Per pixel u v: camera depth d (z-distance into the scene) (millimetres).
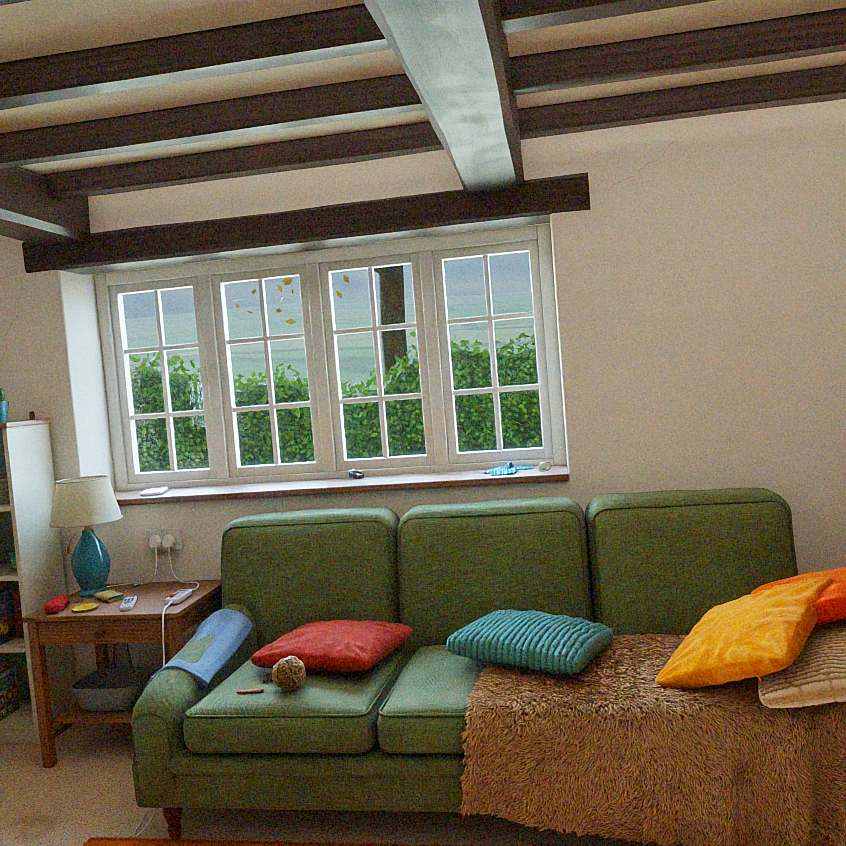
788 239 2858
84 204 3280
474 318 3353
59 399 3386
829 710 2016
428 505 3034
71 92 2060
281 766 2267
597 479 3026
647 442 2986
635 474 3000
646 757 2054
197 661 2547
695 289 2922
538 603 2782
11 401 3426
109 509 3159
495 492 3095
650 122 2731
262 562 2986
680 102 2642
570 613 2770
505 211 3010
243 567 3000
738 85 2608
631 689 2170
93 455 3501
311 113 2383
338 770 2238
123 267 3414
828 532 2897
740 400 2920
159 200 3254
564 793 2091
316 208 3139
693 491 2838
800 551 2918
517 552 2822
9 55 2004
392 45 1667
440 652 2662
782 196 2852
